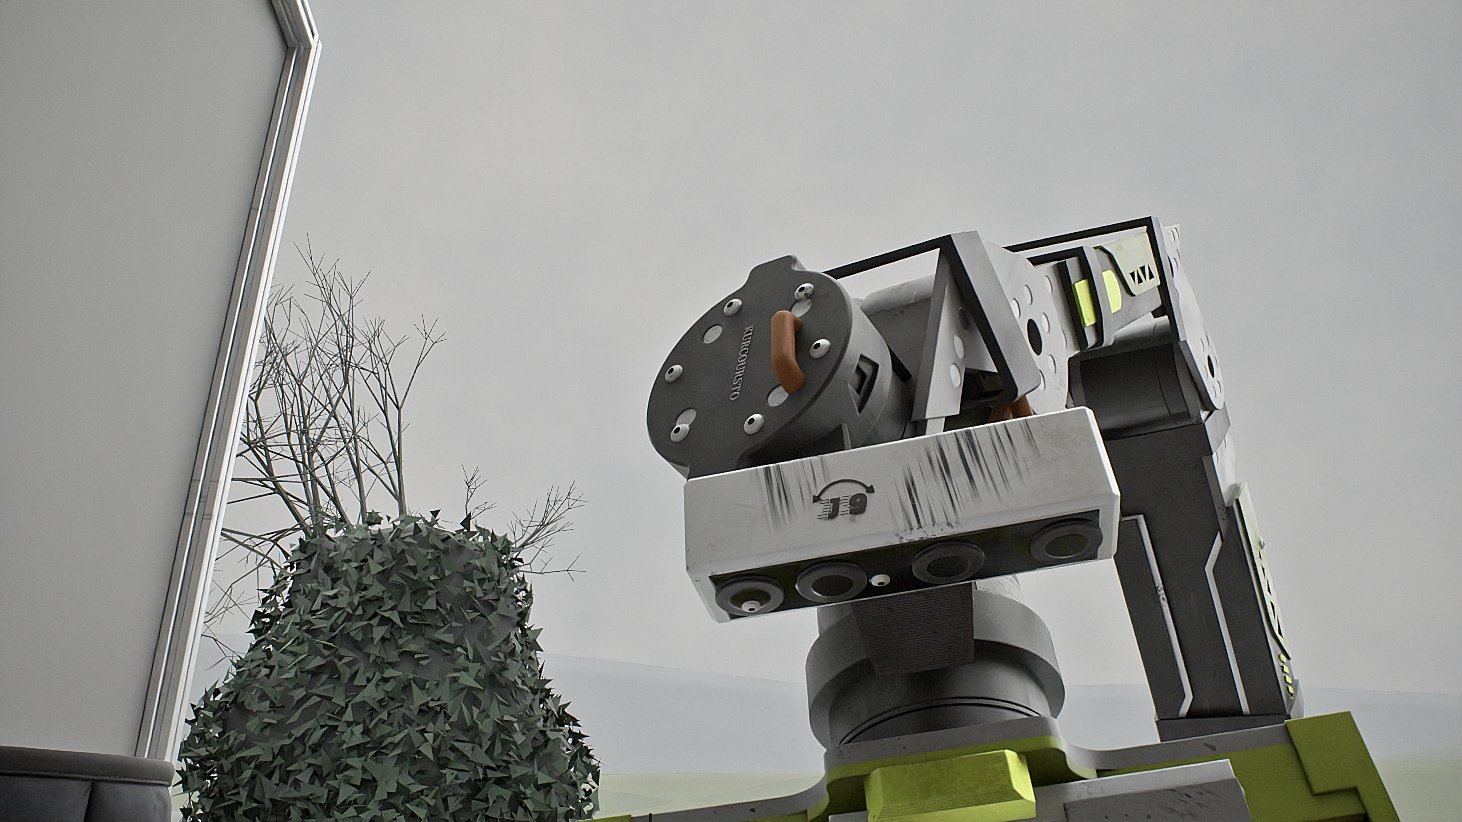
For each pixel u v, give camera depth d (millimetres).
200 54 1025
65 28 774
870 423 260
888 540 223
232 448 1122
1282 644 553
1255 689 544
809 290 273
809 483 235
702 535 233
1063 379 356
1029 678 266
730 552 229
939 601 241
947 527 221
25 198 742
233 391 1124
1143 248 475
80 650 873
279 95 1255
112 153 865
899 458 233
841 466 236
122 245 897
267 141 1232
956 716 249
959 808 231
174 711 1009
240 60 1131
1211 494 536
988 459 228
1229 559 535
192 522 1073
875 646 245
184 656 1027
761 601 236
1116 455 552
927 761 239
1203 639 557
